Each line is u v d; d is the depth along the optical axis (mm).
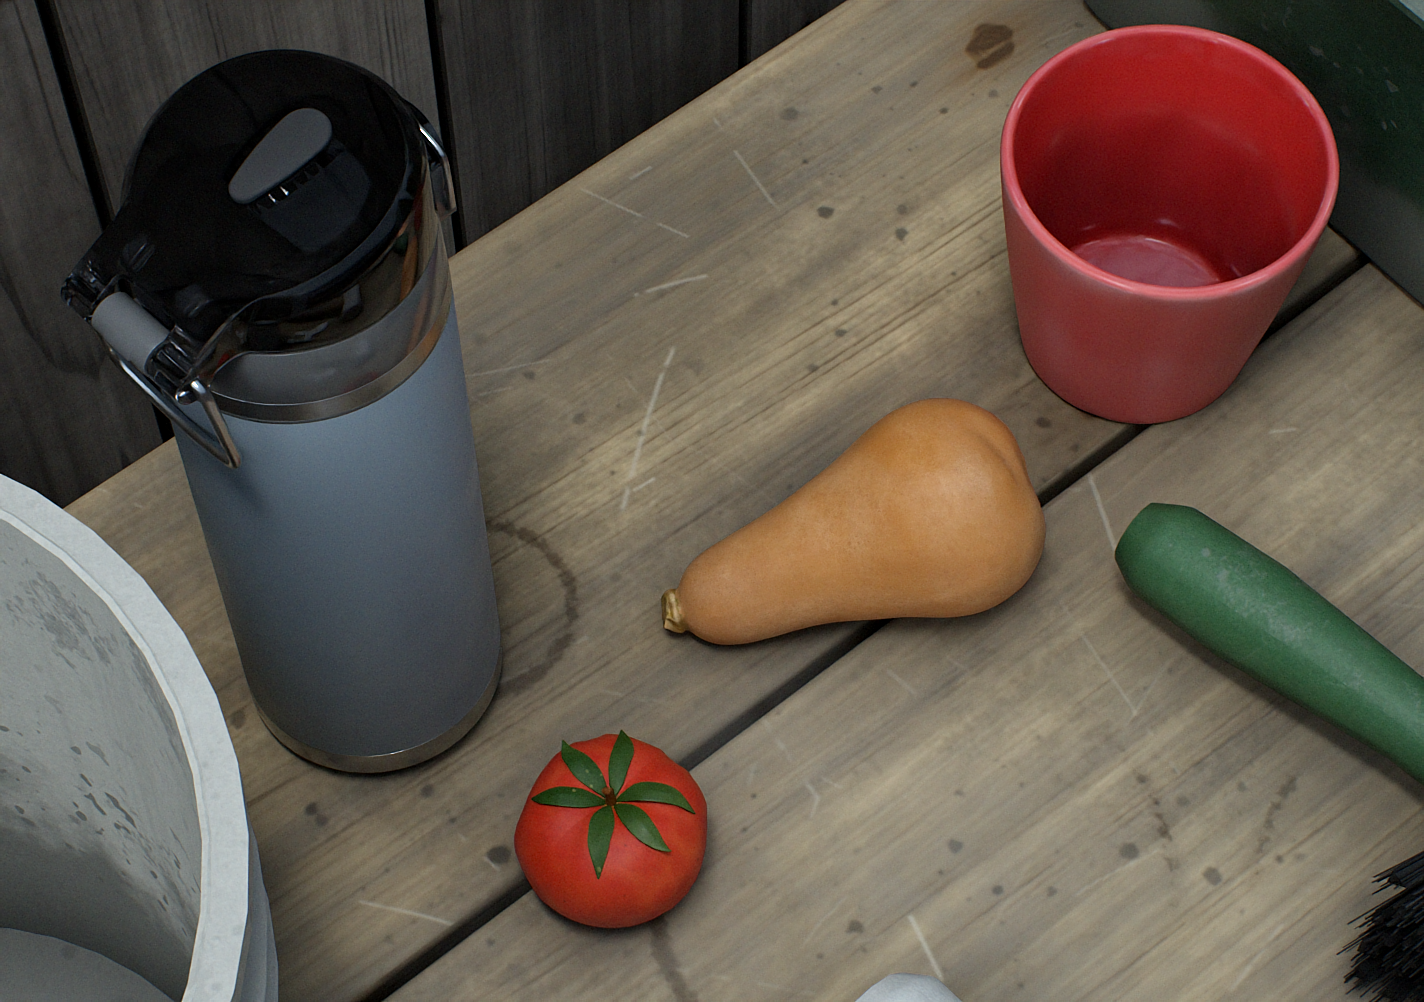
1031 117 935
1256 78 940
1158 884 888
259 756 912
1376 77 935
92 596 668
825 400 982
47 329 999
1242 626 893
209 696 649
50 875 836
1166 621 937
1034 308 939
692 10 1134
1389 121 944
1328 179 910
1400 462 968
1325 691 885
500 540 953
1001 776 907
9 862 838
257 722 918
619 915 855
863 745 913
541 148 1131
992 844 895
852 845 895
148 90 950
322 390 727
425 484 785
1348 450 971
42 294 984
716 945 878
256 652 856
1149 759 911
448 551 820
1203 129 966
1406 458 969
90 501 961
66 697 734
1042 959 875
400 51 1028
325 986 871
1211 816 900
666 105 1169
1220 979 872
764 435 974
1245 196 971
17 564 689
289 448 745
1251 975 872
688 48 1151
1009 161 912
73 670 716
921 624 936
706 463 969
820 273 1010
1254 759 910
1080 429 976
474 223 1135
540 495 962
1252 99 946
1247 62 939
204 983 613
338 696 857
